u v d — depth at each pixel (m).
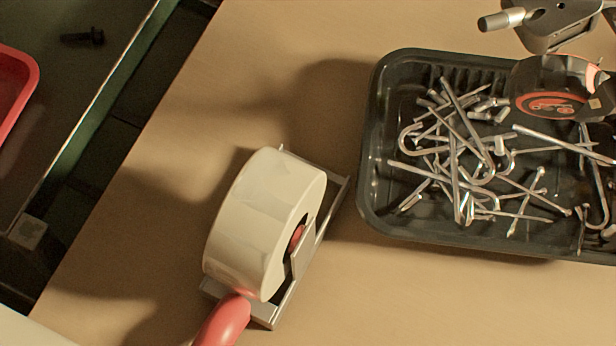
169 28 1.300
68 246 1.191
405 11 0.874
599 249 0.795
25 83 0.872
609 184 0.808
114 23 0.903
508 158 0.812
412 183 0.813
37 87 0.879
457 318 0.774
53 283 0.783
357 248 0.795
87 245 0.795
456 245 0.759
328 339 0.768
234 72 0.851
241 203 0.677
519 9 0.564
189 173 0.817
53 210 1.208
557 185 0.812
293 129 0.832
